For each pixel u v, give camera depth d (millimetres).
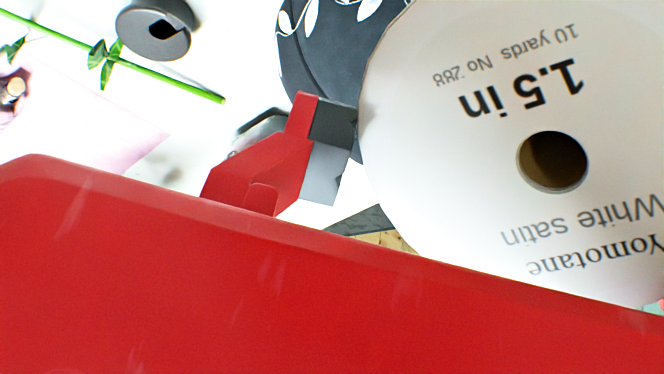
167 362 91
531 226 144
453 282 112
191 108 610
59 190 106
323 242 113
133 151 695
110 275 98
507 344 106
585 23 116
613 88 121
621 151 127
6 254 96
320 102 152
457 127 139
